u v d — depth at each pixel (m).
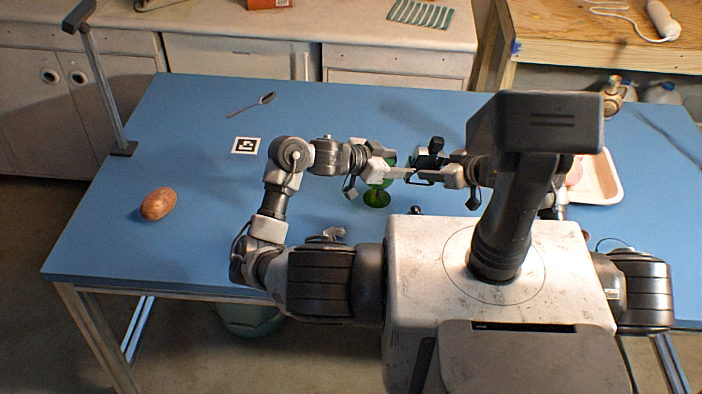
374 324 0.712
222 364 1.872
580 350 0.531
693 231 1.377
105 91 1.385
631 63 1.786
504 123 0.494
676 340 1.993
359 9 1.879
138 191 1.419
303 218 1.368
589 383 0.507
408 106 1.725
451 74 1.829
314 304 0.689
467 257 0.675
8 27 1.843
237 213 1.374
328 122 1.653
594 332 0.546
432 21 1.818
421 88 1.800
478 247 0.633
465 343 0.533
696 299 1.227
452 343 0.533
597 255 0.725
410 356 0.658
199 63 1.925
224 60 1.908
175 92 1.742
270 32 1.761
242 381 1.831
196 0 1.890
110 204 1.383
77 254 1.265
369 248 0.720
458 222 0.719
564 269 0.668
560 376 0.511
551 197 1.081
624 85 1.630
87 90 2.016
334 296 0.693
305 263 0.702
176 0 1.886
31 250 2.199
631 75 2.455
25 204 2.379
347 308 0.700
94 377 1.824
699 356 1.948
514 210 0.566
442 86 1.878
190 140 1.573
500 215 0.583
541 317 0.618
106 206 1.377
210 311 2.022
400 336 0.627
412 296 0.633
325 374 1.858
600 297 0.640
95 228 1.324
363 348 1.933
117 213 1.361
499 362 0.520
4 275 2.108
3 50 1.923
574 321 0.615
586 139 0.493
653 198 1.459
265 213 1.053
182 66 1.939
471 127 0.597
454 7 1.912
